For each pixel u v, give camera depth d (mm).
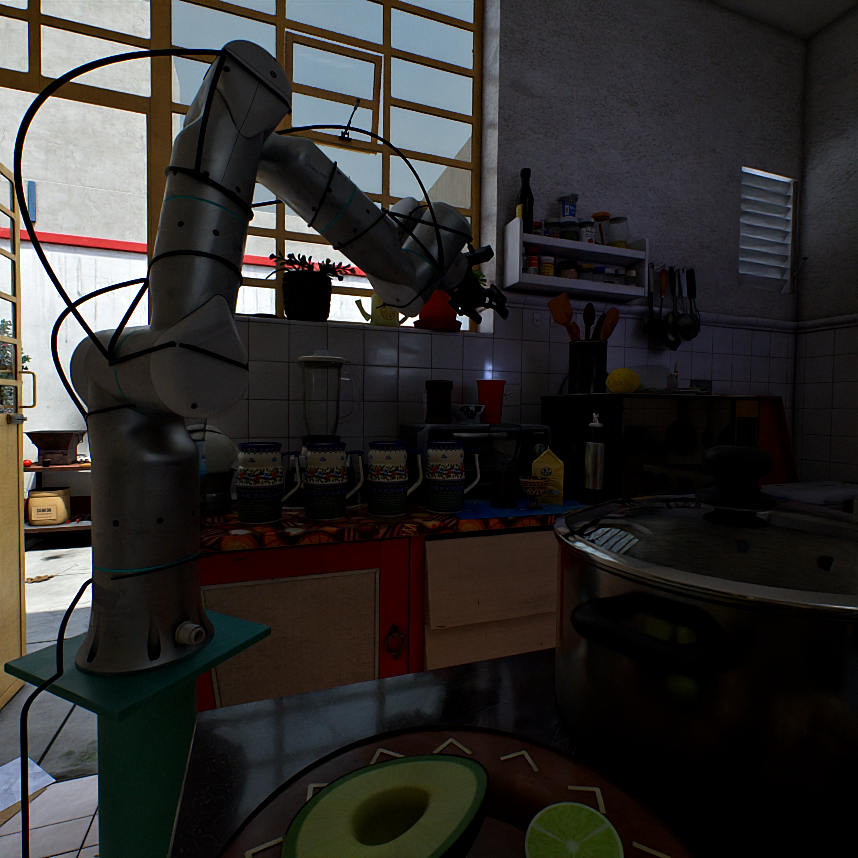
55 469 3498
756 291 2020
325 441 1223
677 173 1856
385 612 1018
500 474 1319
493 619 1053
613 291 1644
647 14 1782
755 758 237
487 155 1668
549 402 1522
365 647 1012
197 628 606
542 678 398
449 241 904
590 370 1442
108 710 504
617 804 247
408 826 227
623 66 1754
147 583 588
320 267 1420
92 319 3964
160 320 562
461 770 240
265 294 4408
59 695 541
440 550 1040
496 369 1615
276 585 946
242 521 990
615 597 285
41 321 3849
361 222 810
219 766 296
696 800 252
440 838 205
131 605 582
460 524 1052
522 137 1626
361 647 1009
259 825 232
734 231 1966
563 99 1675
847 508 1642
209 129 598
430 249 894
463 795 225
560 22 1660
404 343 1504
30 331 3827
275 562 940
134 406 583
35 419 3858
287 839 213
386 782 238
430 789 231
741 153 1964
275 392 1380
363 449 1472
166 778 612
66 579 2963
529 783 260
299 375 1401
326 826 217
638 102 1783
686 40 1848
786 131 2047
